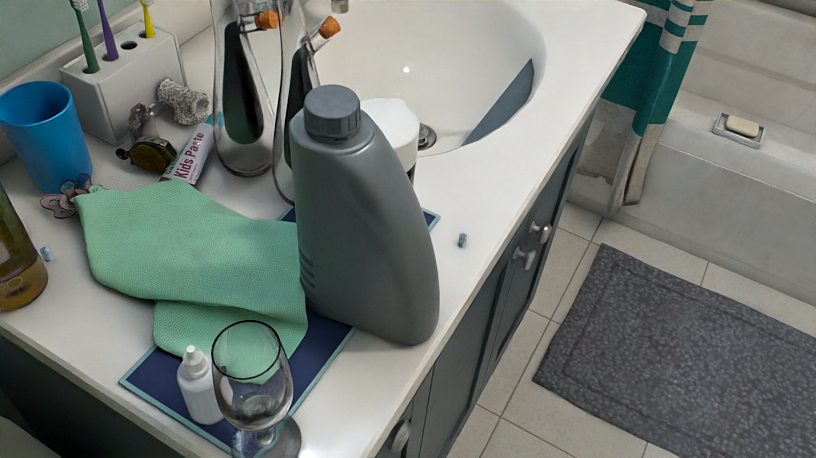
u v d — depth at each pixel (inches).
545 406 60.83
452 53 43.83
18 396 34.43
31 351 24.46
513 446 58.13
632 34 39.78
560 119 33.92
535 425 59.54
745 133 63.36
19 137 26.04
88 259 26.39
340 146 19.21
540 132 33.15
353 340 24.61
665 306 68.56
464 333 38.43
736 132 63.74
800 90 83.06
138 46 30.36
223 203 28.78
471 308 35.27
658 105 63.65
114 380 23.01
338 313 24.45
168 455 25.50
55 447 38.98
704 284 71.36
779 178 63.30
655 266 72.65
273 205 28.87
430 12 43.10
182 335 23.84
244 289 25.17
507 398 61.15
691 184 68.36
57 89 27.53
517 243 40.33
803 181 62.28
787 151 63.20
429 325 23.93
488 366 53.18
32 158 26.89
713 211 69.02
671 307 68.51
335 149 19.11
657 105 63.65
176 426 22.04
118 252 25.97
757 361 64.77
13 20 28.01
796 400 62.16
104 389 22.84
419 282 22.16
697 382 62.85
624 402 61.04
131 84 29.97
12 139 26.33
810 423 60.68
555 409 60.69
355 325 24.59
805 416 61.12
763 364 64.58
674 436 59.10
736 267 72.10
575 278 70.92
